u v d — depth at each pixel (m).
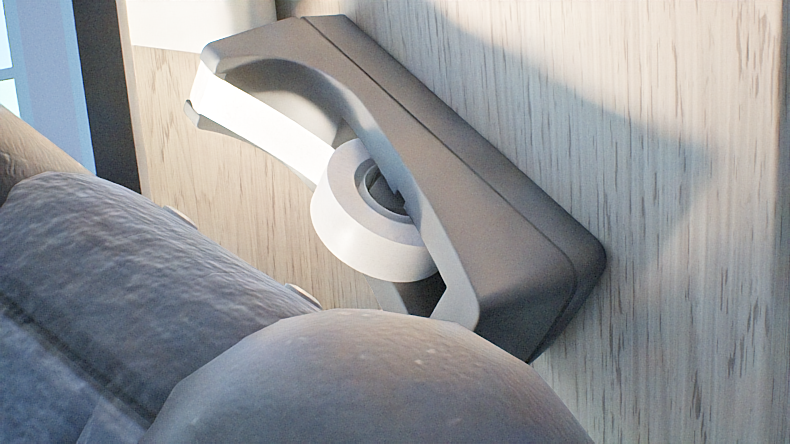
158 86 0.581
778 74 0.356
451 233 0.399
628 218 0.410
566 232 0.415
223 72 0.441
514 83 0.428
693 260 0.396
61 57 0.454
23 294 0.051
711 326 0.399
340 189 0.421
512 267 0.395
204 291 0.051
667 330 0.412
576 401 0.451
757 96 0.362
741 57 0.362
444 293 0.401
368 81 0.443
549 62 0.415
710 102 0.375
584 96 0.408
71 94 0.460
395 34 0.462
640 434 0.434
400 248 0.414
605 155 0.409
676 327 0.409
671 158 0.391
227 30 0.502
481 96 0.441
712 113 0.375
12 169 0.057
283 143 0.446
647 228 0.406
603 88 0.402
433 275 0.441
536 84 0.421
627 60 0.392
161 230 0.055
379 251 0.416
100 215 0.055
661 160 0.394
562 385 0.454
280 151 0.448
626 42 0.390
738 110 0.368
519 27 0.419
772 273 0.377
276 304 0.051
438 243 0.403
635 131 0.398
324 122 0.451
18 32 0.444
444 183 0.414
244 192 0.557
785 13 0.350
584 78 0.406
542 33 0.413
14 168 0.057
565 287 0.401
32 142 0.060
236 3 0.492
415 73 0.460
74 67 0.458
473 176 0.421
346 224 0.415
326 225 0.423
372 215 0.417
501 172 0.429
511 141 0.437
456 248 0.395
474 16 0.432
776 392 0.394
